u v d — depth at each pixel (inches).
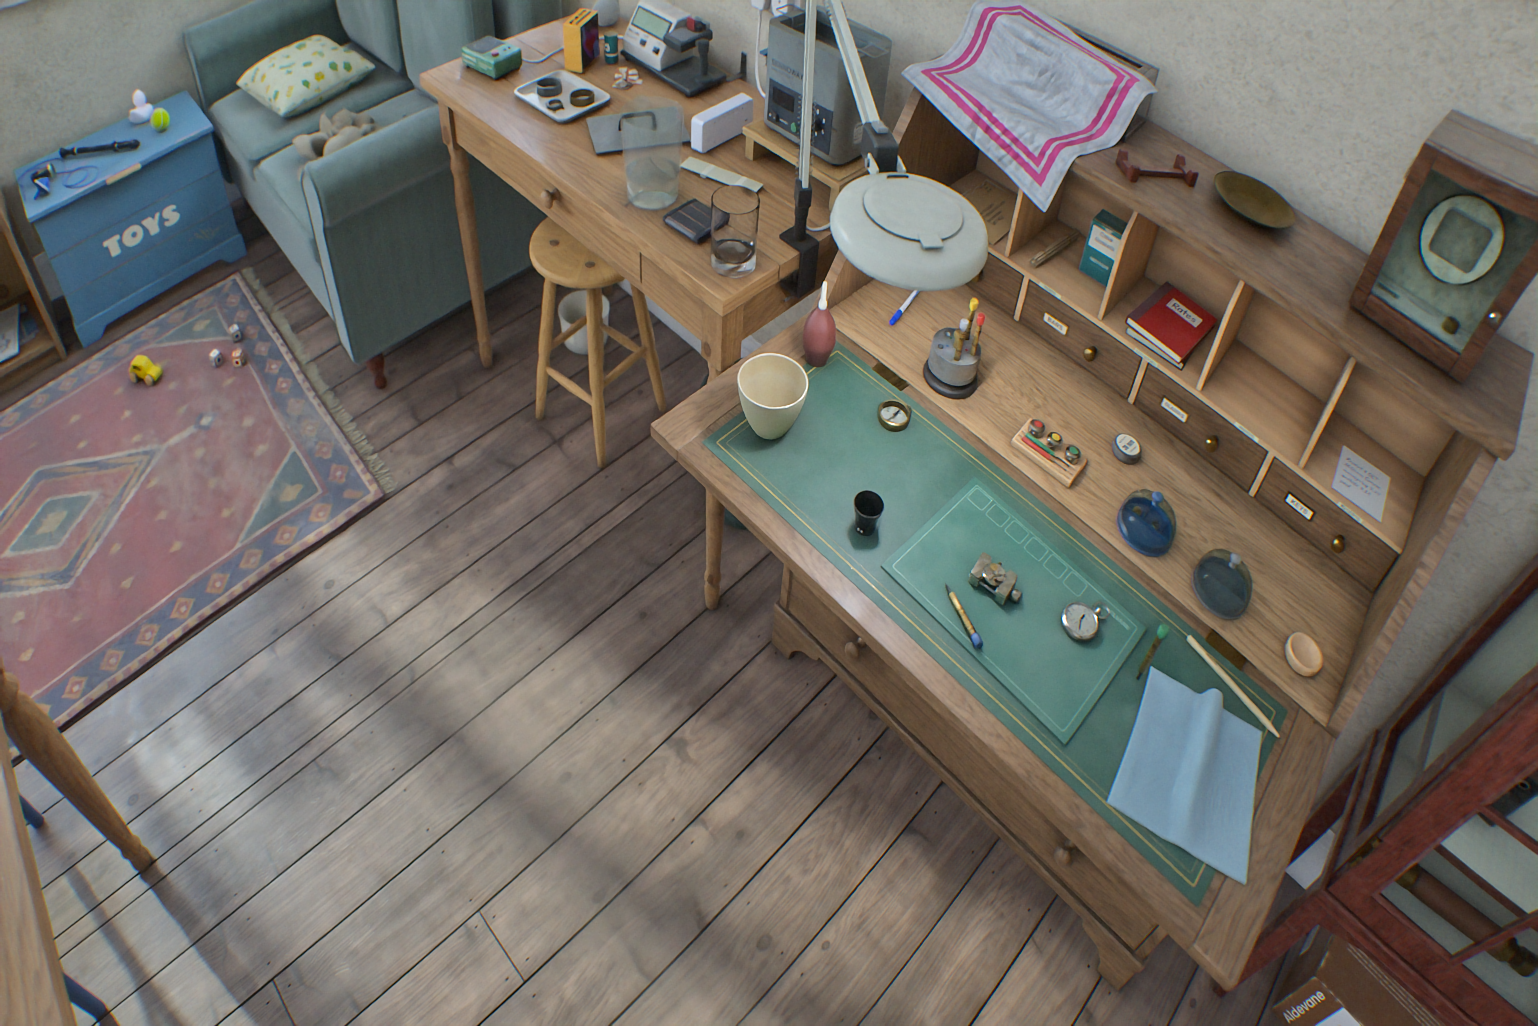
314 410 93.06
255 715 69.92
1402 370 35.56
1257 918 31.78
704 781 68.71
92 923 57.27
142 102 100.77
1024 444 47.98
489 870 63.30
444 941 59.68
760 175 66.04
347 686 72.36
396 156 80.85
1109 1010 57.23
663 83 75.98
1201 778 35.22
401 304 90.71
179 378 96.12
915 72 51.20
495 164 75.86
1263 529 45.34
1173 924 31.91
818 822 66.79
